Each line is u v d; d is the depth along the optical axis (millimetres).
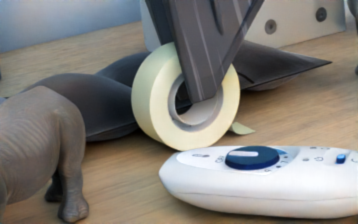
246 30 419
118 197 393
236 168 347
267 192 337
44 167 343
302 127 460
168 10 406
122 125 452
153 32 628
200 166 355
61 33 762
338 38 644
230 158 353
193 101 422
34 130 344
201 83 420
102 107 459
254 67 515
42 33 752
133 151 450
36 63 665
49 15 752
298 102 503
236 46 420
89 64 643
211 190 347
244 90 537
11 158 331
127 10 796
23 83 609
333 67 568
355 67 563
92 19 777
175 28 408
